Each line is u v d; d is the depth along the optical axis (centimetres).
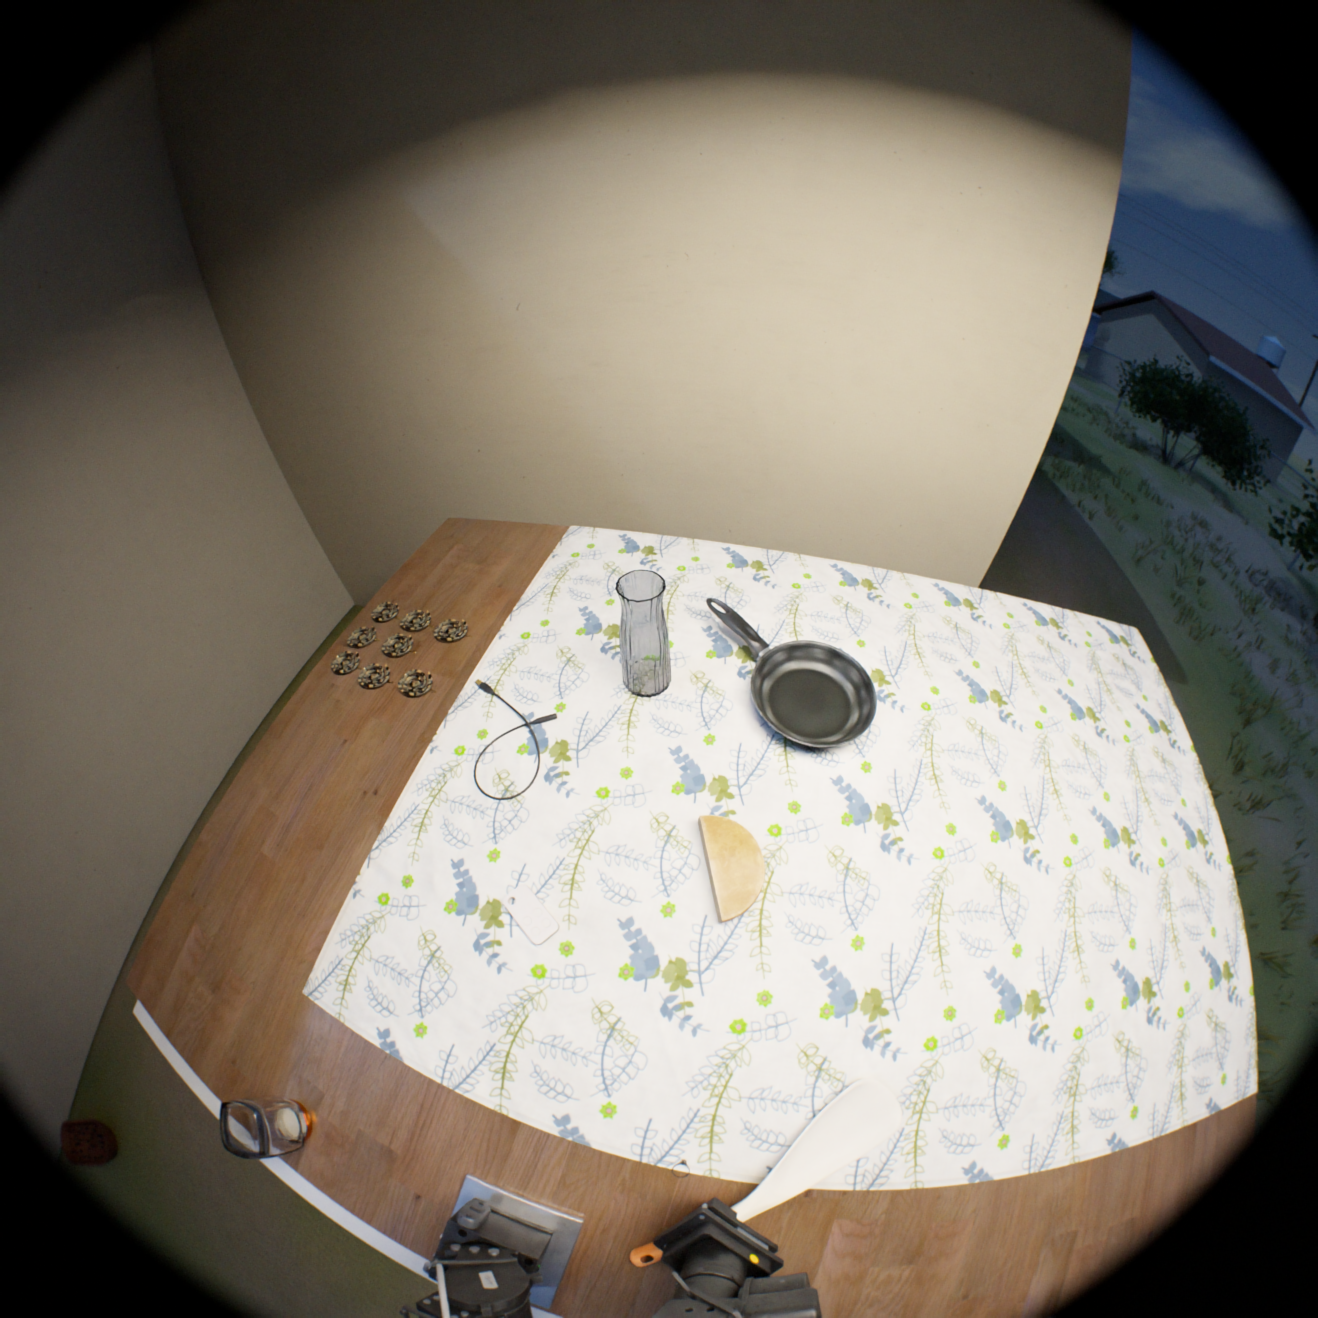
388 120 56.7
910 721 64.2
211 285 93.0
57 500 67.1
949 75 31.8
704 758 63.0
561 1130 30.7
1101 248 43.4
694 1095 33.4
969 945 40.3
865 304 76.0
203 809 137.3
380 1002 39.6
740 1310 8.8
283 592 176.9
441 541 106.6
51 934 55.3
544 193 72.3
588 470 129.7
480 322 100.4
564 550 99.5
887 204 58.1
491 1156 27.9
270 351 114.7
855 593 85.1
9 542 52.5
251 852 51.9
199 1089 24.9
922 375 83.0
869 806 55.6
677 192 68.1
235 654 154.2
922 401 87.4
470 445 132.3
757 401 101.3
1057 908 40.2
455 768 63.3
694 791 59.6
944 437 91.6
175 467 110.4
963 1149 22.9
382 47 39.8
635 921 48.0
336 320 104.0
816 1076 33.3
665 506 132.4
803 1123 29.7
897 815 54.1
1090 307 53.9
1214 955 25.0
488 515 153.1
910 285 69.3
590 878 51.9
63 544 72.5
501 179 70.1
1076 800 50.0
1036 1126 21.6
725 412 105.8
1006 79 27.1
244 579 154.1
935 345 76.8
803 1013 38.7
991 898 43.7
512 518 151.4
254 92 41.0
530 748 65.5
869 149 50.5
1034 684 66.2
